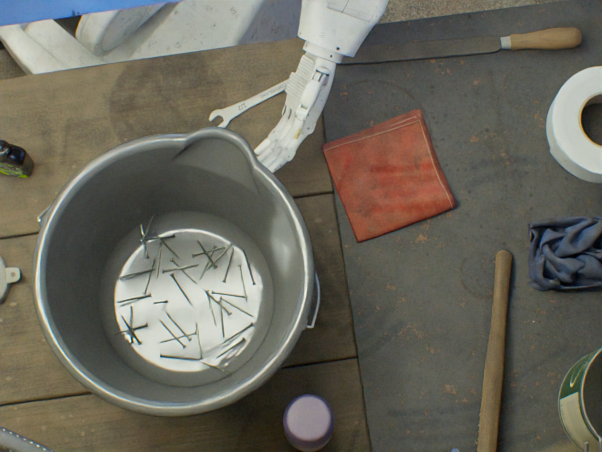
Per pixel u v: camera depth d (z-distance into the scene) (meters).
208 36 2.598
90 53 2.674
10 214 2.000
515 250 1.988
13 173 1.986
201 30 2.600
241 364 1.940
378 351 1.960
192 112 2.029
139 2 0.917
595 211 1.999
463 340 1.963
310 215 1.999
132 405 1.703
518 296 1.975
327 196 2.004
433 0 3.011
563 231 1.987
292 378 1.953
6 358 1.959
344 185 2.001
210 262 1.981
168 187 1.893
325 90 1.873
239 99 2.033
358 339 1.964
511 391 1.949
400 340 1.963
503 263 1.967
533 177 2.009
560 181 2.008
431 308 1.972
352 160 2.007
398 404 1.945
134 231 1.976
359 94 2.034
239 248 1.984
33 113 2.030
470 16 2.058
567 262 1.931
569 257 1.977
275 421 1.941
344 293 1.977
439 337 1.964
